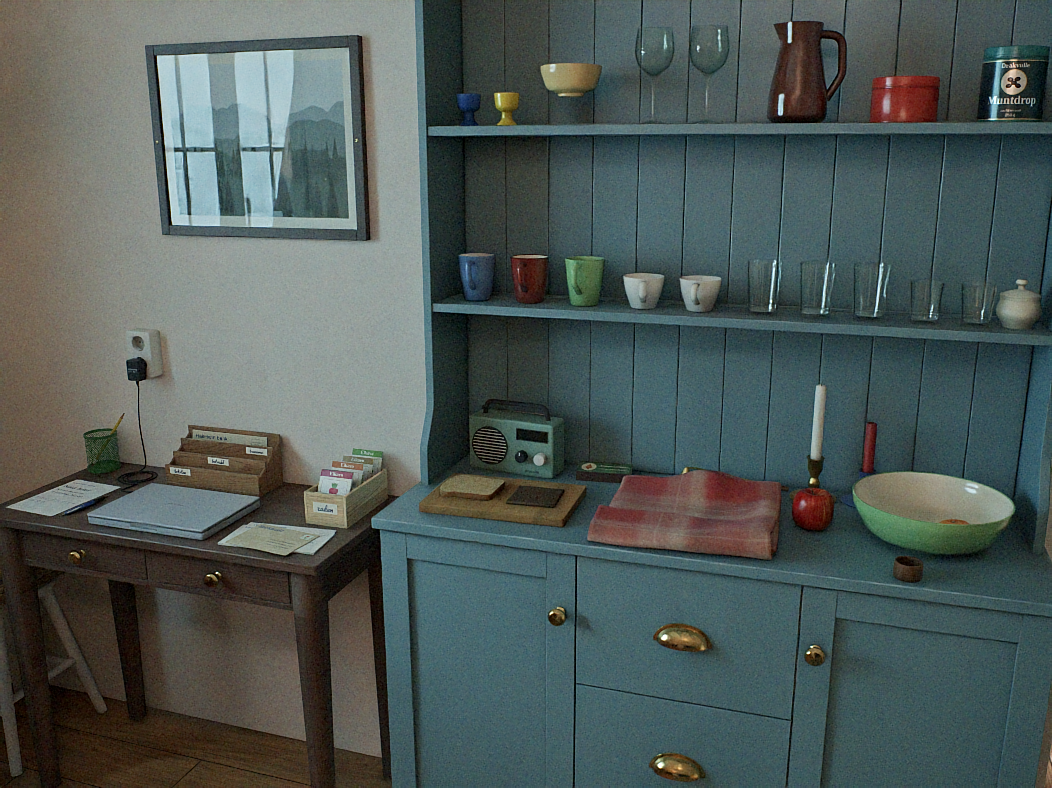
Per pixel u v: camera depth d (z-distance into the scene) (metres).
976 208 1.744
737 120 1.840
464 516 1.817
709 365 1.971
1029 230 1.725
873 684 1.600
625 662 1.730
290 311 2.281
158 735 2.611
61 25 2.296
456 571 1.807
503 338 2.101
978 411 1.826
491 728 1.867
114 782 2.413
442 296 1.985
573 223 1.990
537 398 2.110
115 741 2.583
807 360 1.905
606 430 2.076
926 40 1.705
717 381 1.973
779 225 1.862
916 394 1.855
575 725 1.796
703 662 1.681
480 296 1.951
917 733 1.596
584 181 1.962
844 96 1.770
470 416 2.071
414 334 2.191
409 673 1.888
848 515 1.821
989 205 1.736
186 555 2.010
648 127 1.720
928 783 1.610
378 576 2.285
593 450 2.097
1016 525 1.769
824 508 1.727
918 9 1.697
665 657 1.702
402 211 2.129
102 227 2.398
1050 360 1.619
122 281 2.418
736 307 1.878
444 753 1.918
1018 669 1.510
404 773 1.952
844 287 1.850
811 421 1.932
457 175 2.011
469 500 1.854
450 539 1.785
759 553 1.609
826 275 1.856
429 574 1.827
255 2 2.121
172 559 2.074
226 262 2.306
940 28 1.693
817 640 1.605
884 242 1.808
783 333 1.908
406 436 2.262
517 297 1.928
